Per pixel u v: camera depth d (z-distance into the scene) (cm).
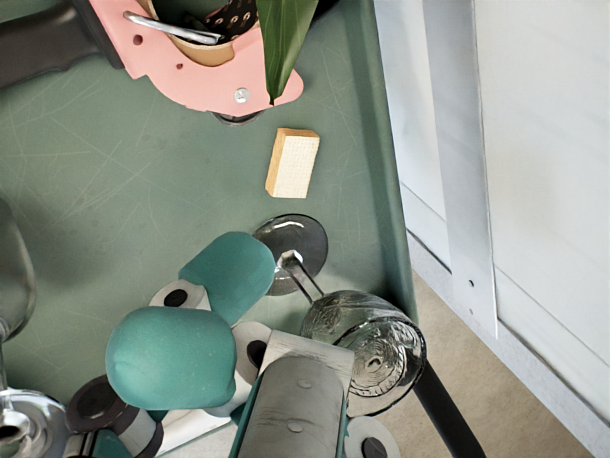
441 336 195.4
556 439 232.0
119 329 14.2
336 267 70.1
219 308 18.8
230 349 14.6
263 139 61.9
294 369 13.5
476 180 66.0
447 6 60.2
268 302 69.0
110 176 58.5
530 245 62.3
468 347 200.7
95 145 57.1
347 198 67.4
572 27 48.2
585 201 53.5
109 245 60.9
